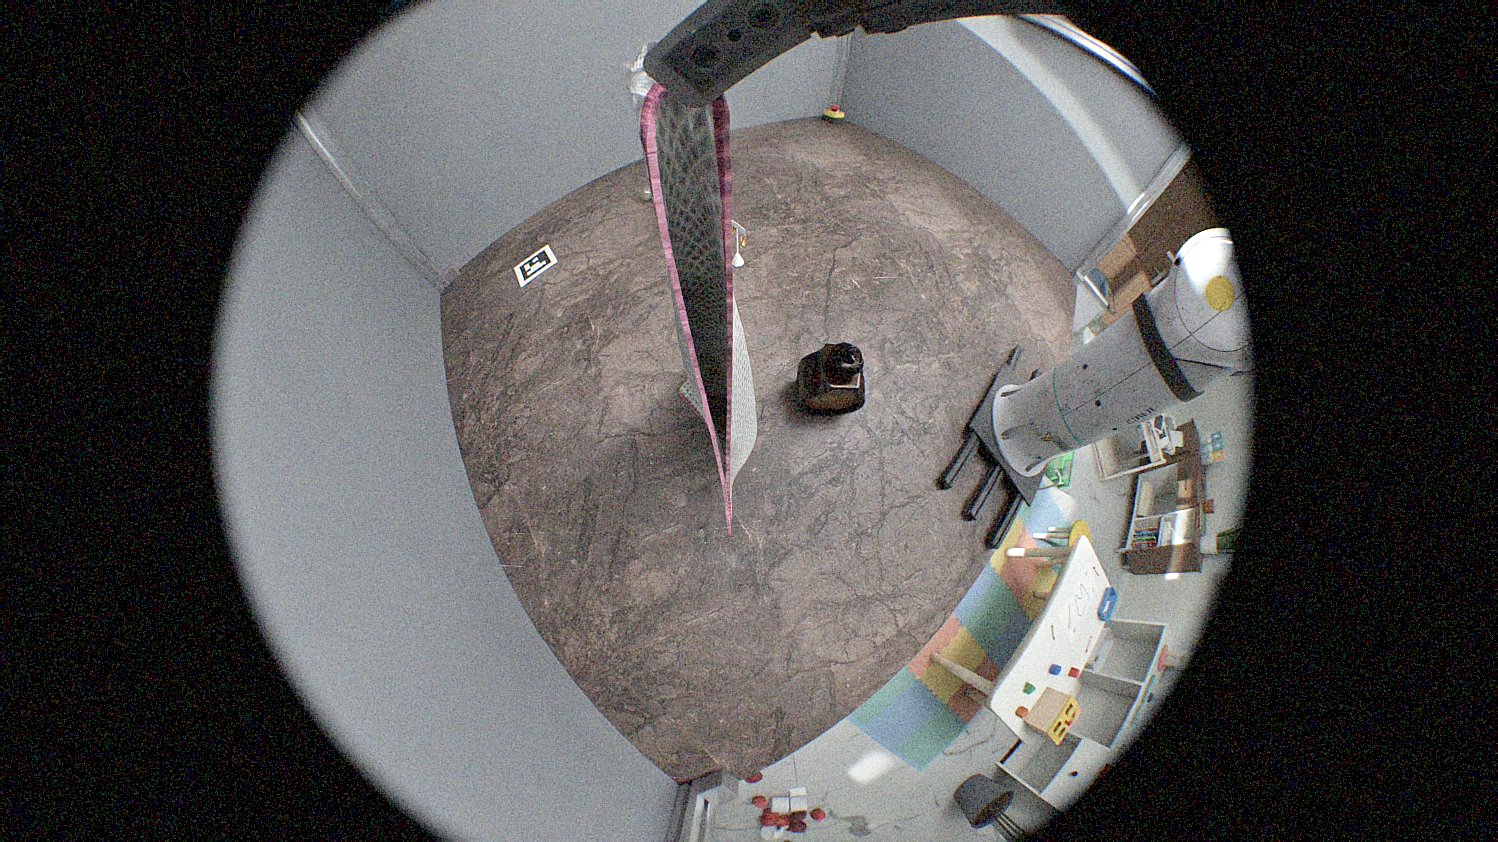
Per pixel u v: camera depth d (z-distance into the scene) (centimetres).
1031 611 86.6
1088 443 20.5
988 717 64.7
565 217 61.0
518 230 61.5
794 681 26.4
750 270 49.6
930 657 87.3
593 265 52.2
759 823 51.8
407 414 28.5
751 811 56.6
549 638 28.1
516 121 39.6
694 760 21.2
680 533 34.2
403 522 19.2
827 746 74.2
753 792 63.3
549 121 45.4
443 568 21.3
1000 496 33.4
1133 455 109.3
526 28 20.6
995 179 62.0
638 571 32.4
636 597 31.1
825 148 73.8
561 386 42.1
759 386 41.2
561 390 41.9
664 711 24.7
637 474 37.0
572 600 30.5
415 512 21.9
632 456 37.9
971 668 81.0
